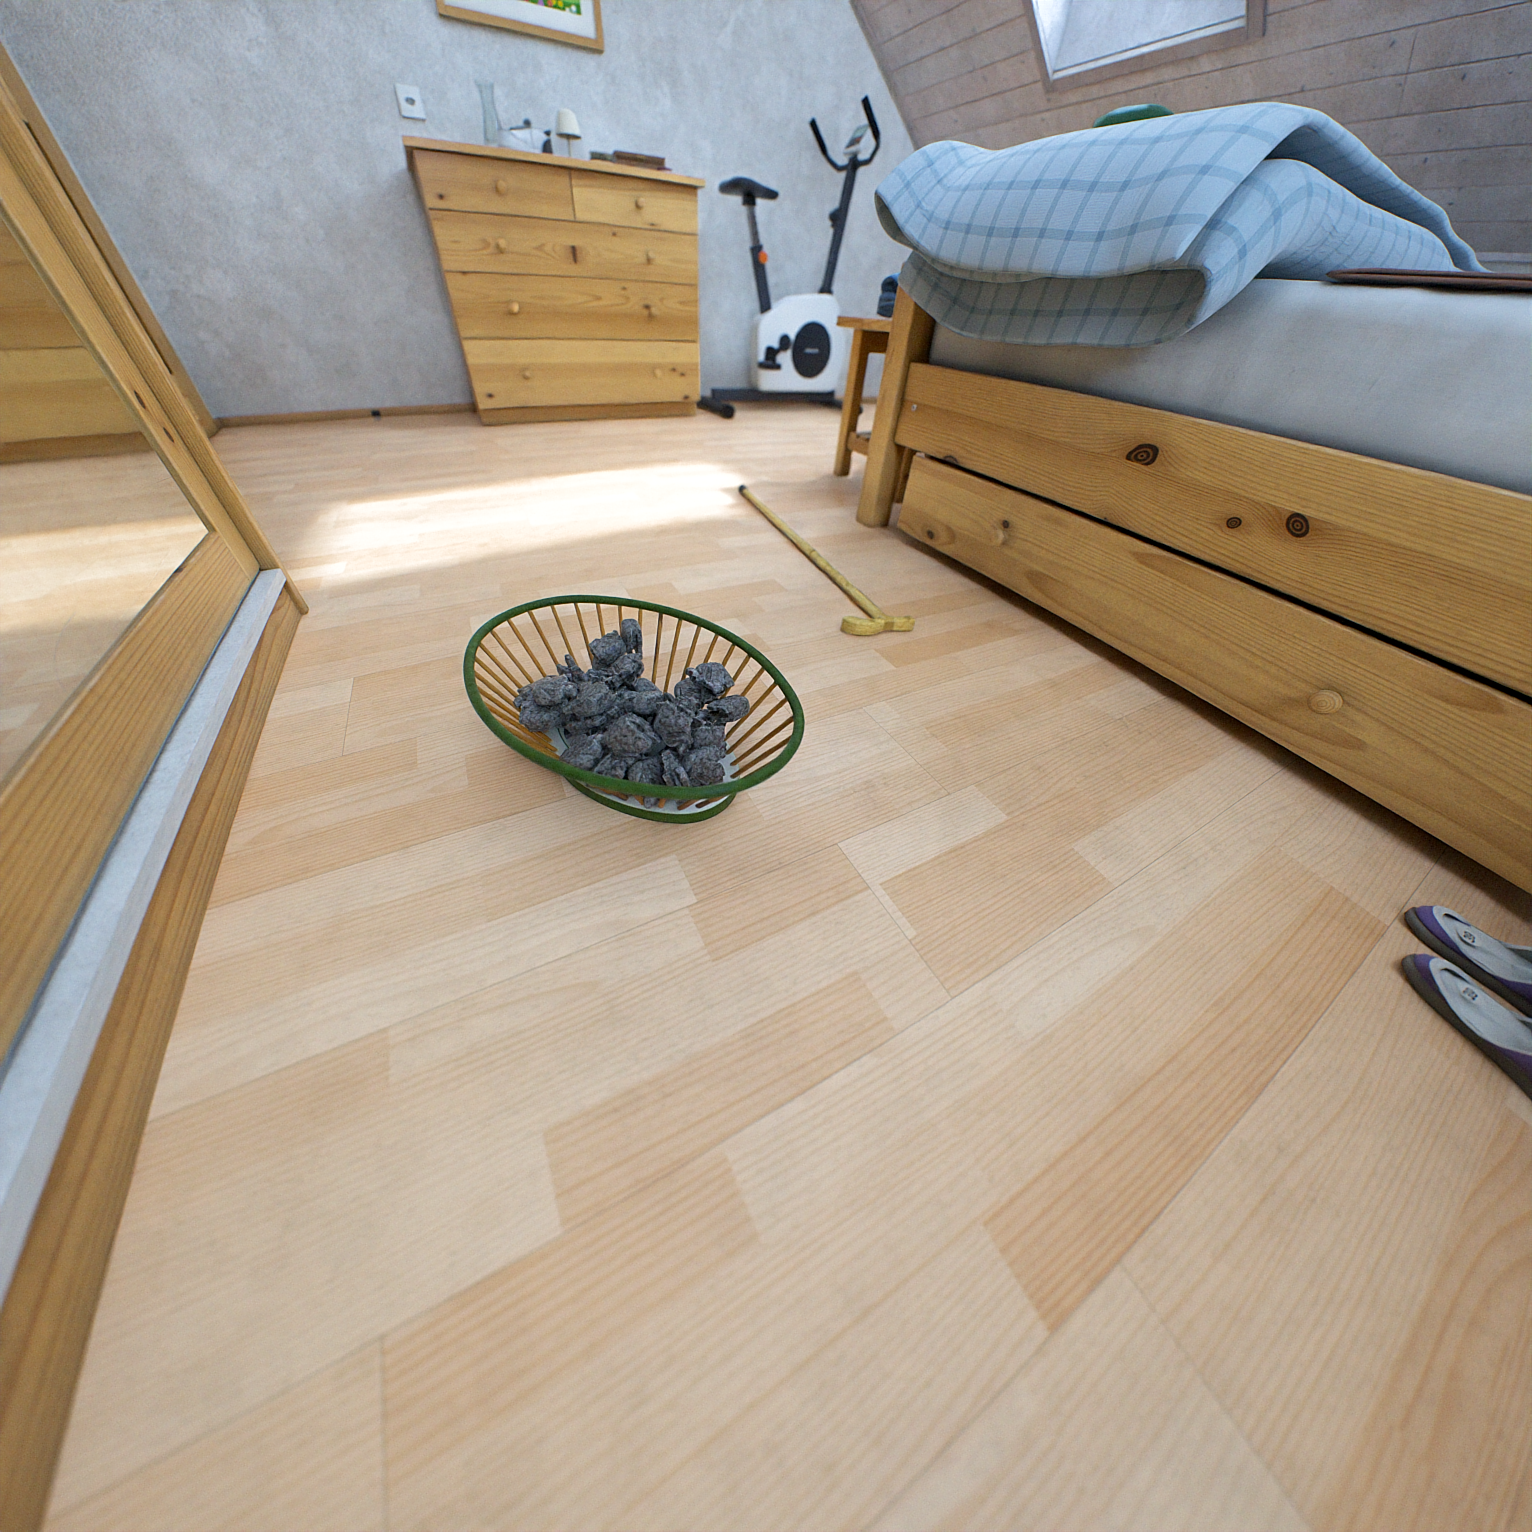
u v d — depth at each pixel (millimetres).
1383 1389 260
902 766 646
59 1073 272
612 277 1932
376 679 719
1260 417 624
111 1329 251
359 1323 265
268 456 1642
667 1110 358
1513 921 512
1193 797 635
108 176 1459
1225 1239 312
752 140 2157
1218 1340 276
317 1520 214
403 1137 332
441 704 685
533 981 420
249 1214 294
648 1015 407
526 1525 219
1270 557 637
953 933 477
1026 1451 244
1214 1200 328
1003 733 709
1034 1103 371
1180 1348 274
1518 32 1035
